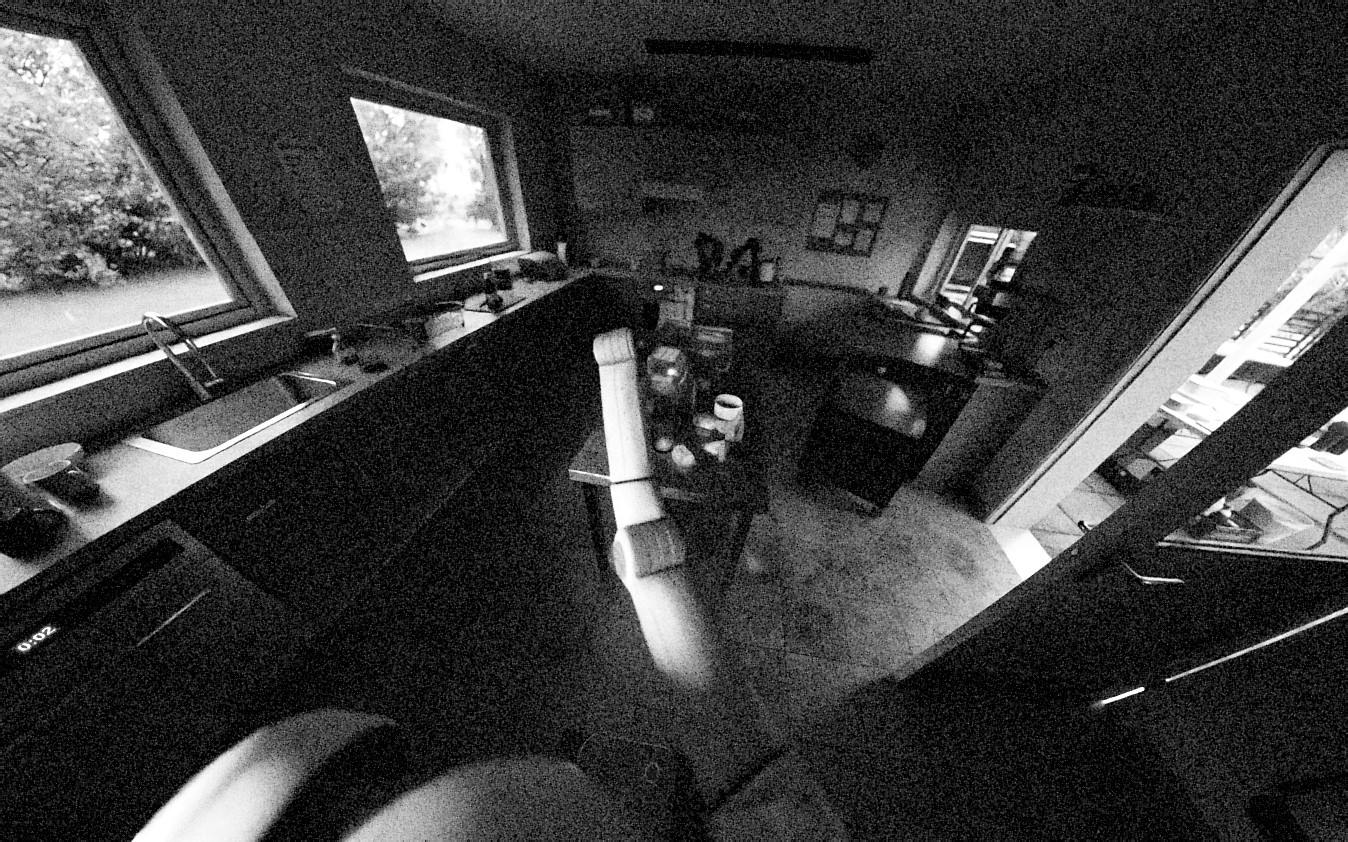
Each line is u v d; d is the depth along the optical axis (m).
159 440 0.970
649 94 2.783
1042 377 1.739
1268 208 0.930
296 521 1.085
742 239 3.343
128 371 0.939
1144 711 1.069
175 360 1.007
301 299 1.405
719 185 2.842
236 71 1.053
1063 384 1.619
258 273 1.301
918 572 1.691
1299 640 0.758
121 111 0.901
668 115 2.791
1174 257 1.193
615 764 0.877
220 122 1.046
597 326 3.589
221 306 1.245
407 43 1.626
